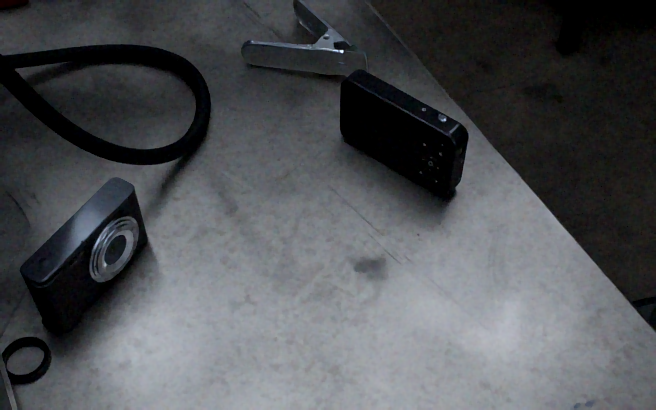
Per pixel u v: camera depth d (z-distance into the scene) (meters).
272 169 0.656
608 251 1.721
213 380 0.542
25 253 0.606
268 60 0.721
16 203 0.634
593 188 1.828
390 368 0.547
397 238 0.613
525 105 1.990
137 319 0.571
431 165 0.620
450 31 2.161
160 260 0.602
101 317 0.572
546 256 0.603
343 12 0.777
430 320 0.570
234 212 0.629
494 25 2.175
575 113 1.972
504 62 2.085
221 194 0.640
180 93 0.710
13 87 0.526
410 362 0.550
